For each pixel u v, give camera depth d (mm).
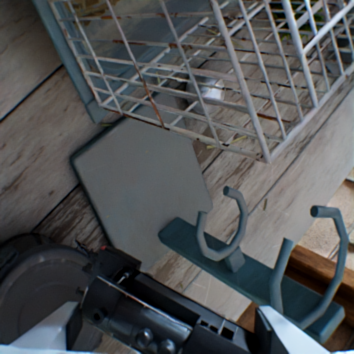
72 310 217
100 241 519
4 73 419
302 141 685
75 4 440
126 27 451
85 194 496
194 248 505
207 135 577
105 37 451
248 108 232
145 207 530
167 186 542
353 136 762
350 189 1535
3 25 408
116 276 243
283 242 333
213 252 437
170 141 532
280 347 185
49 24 350
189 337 213
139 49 412
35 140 451
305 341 183
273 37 609
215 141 279
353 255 1357
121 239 520
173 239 528
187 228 534
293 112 661
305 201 717
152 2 471
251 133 246
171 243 526
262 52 337
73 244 499
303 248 1339
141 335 208
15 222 455
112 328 218
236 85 588
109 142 487
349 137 755
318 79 680
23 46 424
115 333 220
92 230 510
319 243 1446
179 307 225
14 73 425
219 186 606
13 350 106
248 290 435
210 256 435
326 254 1405
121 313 216
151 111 509
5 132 431
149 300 228
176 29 419
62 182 478
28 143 448
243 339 218
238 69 221
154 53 411
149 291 228
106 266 244
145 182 523
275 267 334
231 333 232
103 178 491
